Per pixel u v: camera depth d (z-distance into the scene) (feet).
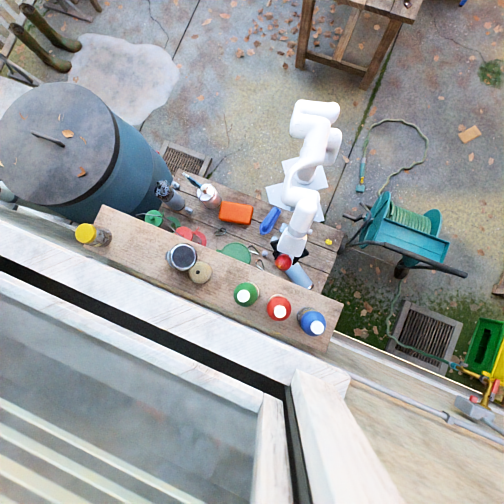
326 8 8.373
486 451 2.602
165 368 2.267
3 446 2.635
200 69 8.459
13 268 3.642
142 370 3.399
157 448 3.297
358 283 7.526
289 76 8.241
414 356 7.113
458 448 2.339
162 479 2.989
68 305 2.452
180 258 2.693
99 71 8.676
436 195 7.613
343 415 1.734
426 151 7.687
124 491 1.292
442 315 7.160
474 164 7.625
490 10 8.020
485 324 6.940
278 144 8.060
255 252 4.999
